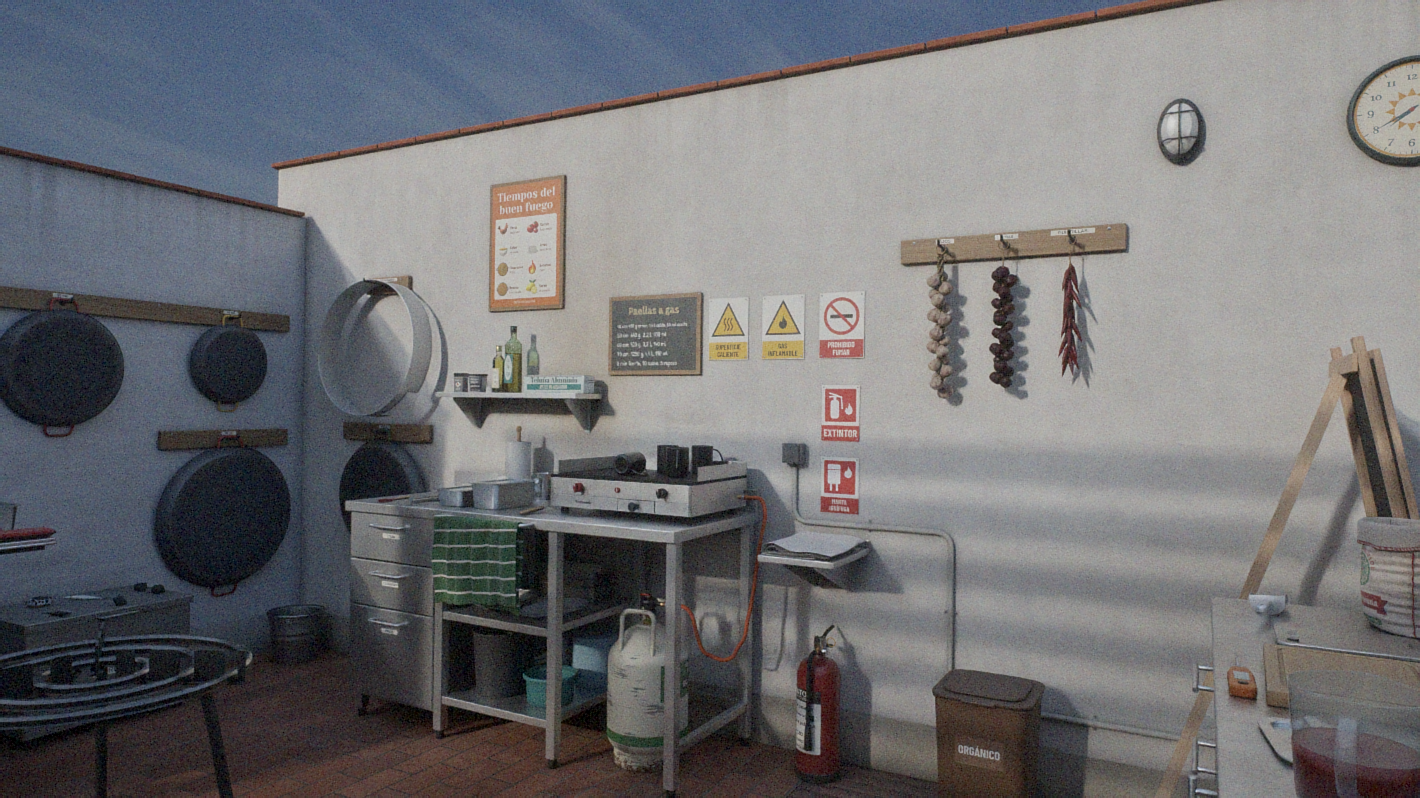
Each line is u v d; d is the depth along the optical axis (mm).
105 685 1833
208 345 4304
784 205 3478
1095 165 2937
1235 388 2736
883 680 3259
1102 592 2909
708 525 3145
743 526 3464
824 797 3017
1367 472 2448
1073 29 2976
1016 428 3046
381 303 4564
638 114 3816
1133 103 2885
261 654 4609
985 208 3107
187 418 4294
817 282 3407
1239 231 2737
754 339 3533
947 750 2768
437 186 4384
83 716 1656
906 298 3239
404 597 3571
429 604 3504
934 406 3183
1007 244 3039
